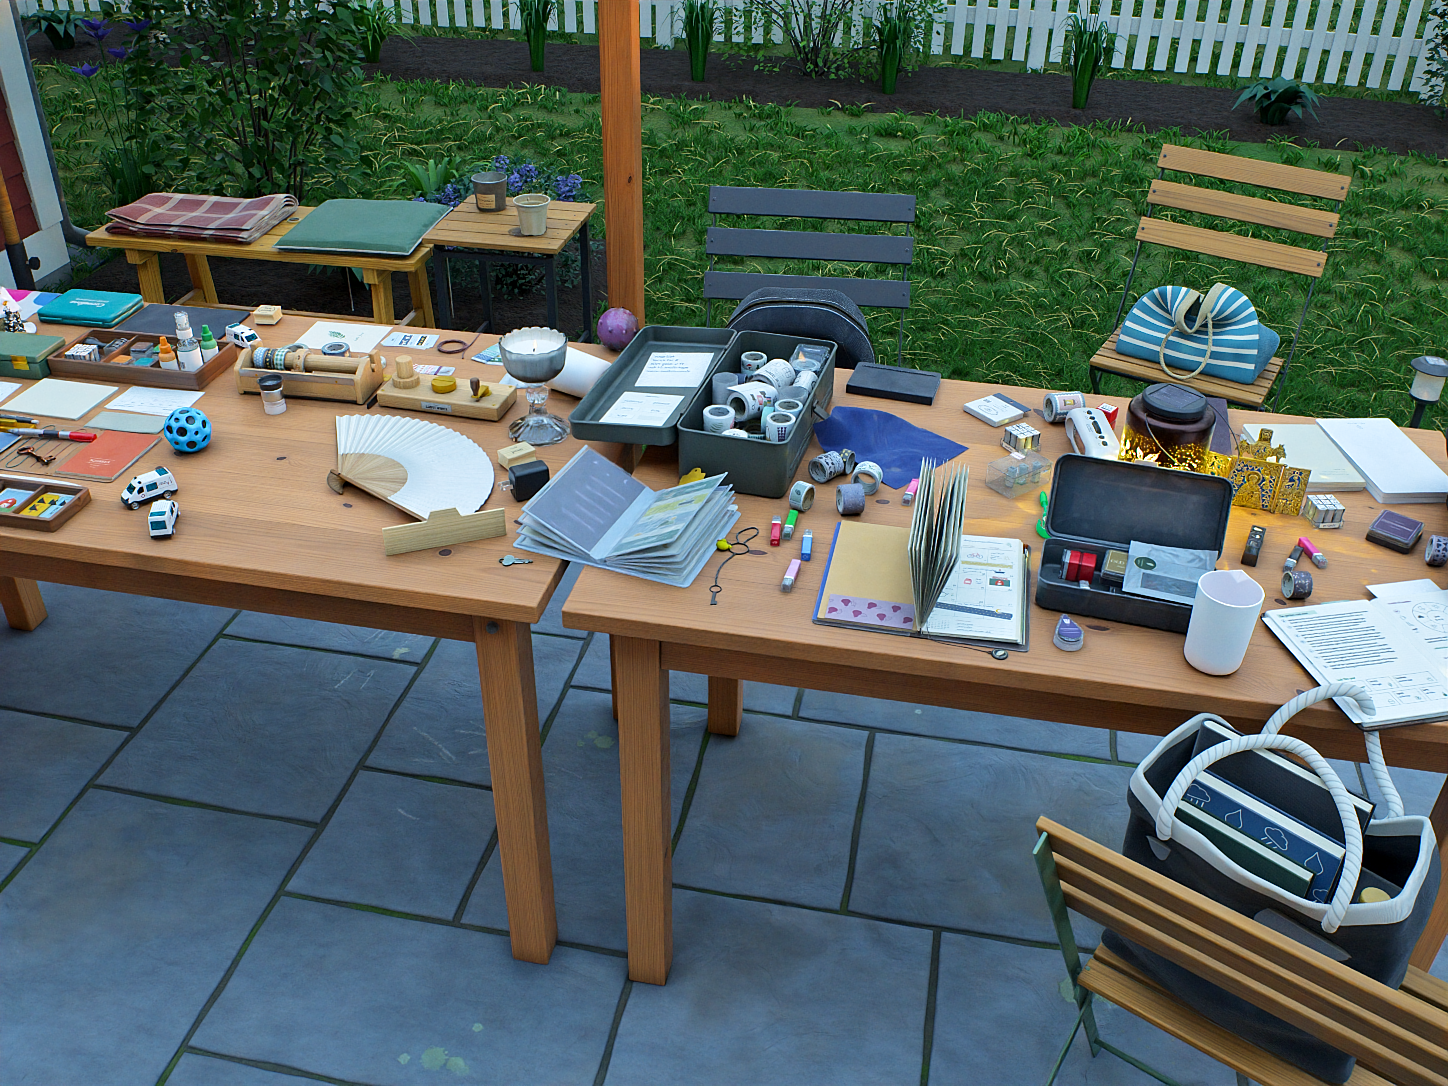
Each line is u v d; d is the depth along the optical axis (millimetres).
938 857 2215
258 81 4023
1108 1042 1905
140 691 2543
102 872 2144
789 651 1514
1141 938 1253
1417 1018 976
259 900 2104
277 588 1620
